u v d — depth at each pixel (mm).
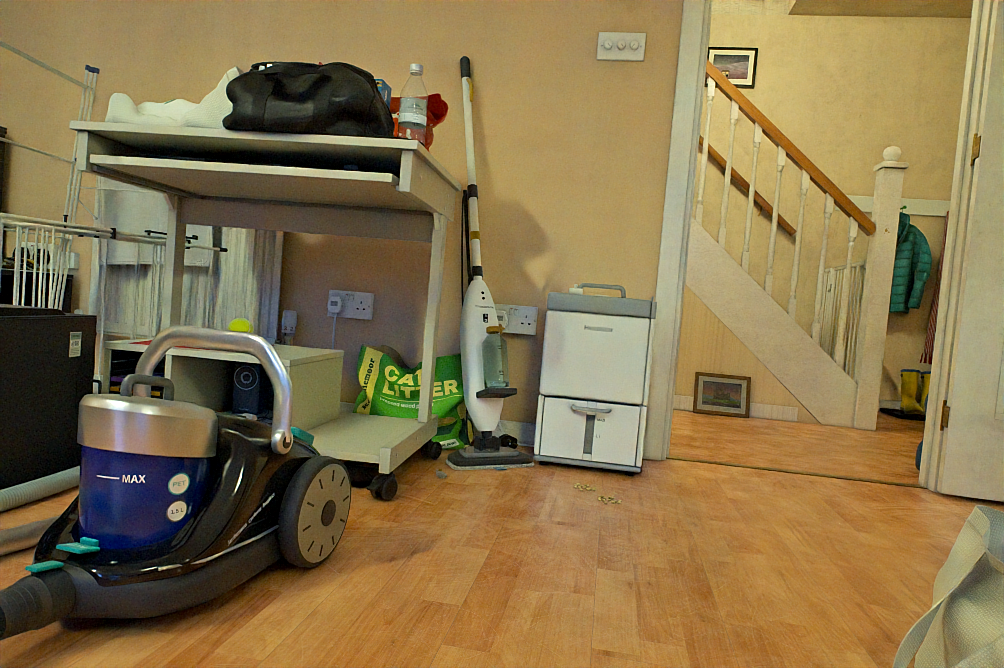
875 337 3143
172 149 1618
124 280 2312
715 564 1248
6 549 1016
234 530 912
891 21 3938
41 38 2423
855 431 3091
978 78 1953
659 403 2099
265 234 2227
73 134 2415
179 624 871
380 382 2013
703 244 3281
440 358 2006
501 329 1987
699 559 1267
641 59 2081
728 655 911
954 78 3894
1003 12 1872
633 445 1858
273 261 2226
